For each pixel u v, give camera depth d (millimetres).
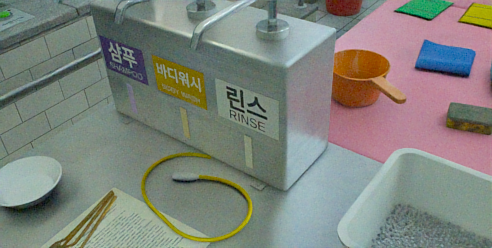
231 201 631
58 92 1955
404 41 1404
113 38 709
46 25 1788
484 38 1393
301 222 595
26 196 652
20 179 682
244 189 649
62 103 1990
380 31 1467
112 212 626
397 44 1391
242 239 578
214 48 578
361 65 1206
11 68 1755
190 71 630
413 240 559
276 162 614
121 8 530
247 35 586
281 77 531
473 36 1407
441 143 1014
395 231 567
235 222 601
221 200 634
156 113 741
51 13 1835
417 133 1046
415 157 565
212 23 478
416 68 1274
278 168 618
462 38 1400
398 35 1438
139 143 745
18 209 640
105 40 725
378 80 1066
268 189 646
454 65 1222
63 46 1901
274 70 533
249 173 665
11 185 672
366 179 652
